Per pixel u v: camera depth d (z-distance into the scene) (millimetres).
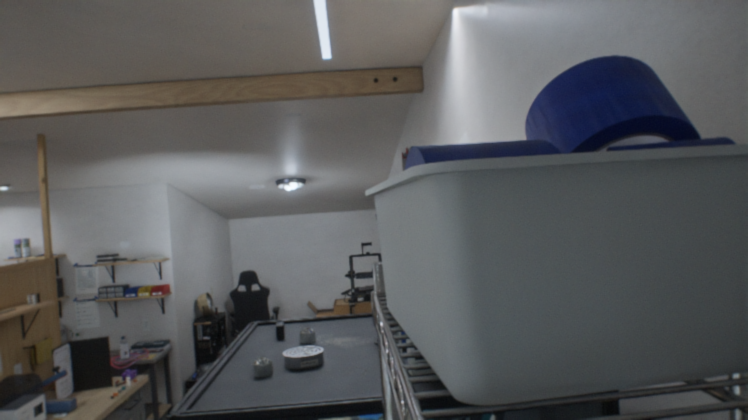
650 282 227
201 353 5663
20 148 3769
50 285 3462
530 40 1266
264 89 2863
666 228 227
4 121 3226
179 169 4727
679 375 230
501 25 1479
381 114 3695
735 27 602
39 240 5080
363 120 3793
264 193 6083
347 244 7815
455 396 230
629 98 375
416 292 292
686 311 229
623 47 852
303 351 999
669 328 228
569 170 221
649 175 225
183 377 5222
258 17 2042
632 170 225
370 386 831
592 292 224
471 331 220
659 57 757
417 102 3198
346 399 756
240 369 975
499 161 211
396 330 392
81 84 2767
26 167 4259
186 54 2420
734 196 230
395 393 344
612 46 887
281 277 7758
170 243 5150
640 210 225
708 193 229
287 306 7759
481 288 219
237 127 3724
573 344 224
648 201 226
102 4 1802
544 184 220
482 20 1666
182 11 1924
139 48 2285
